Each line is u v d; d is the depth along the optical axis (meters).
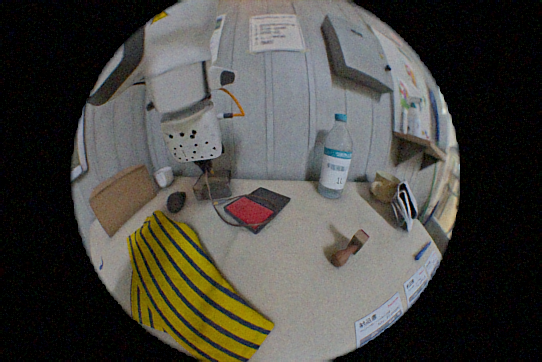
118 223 0.100
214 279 0.100
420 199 0.324
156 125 0.386
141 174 0.226
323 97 0.285
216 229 0.203
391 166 0.323
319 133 0.343
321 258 0.136
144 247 0.101
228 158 0.425
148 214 0.200
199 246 0.146
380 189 0.233
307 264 0.131
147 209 0.218
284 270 0.127
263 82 0.290
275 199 0.298
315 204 0.272
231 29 0.158
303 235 0.188
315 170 0.401
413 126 0.130
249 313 0.059
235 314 0.057
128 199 0.162
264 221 0.216
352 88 0.240
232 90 0.310
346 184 0.359
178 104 0.076
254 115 0.346
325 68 0.229
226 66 0.261
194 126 0.123
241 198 0.286
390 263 0.065
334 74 0.233
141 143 0.389
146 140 0.427
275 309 0.069
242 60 0.251
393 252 0.080
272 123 0.348
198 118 0.117
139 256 0.079
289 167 0.410
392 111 0.211
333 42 0.130
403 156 0.244
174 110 0.087
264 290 0.097
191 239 0.157
